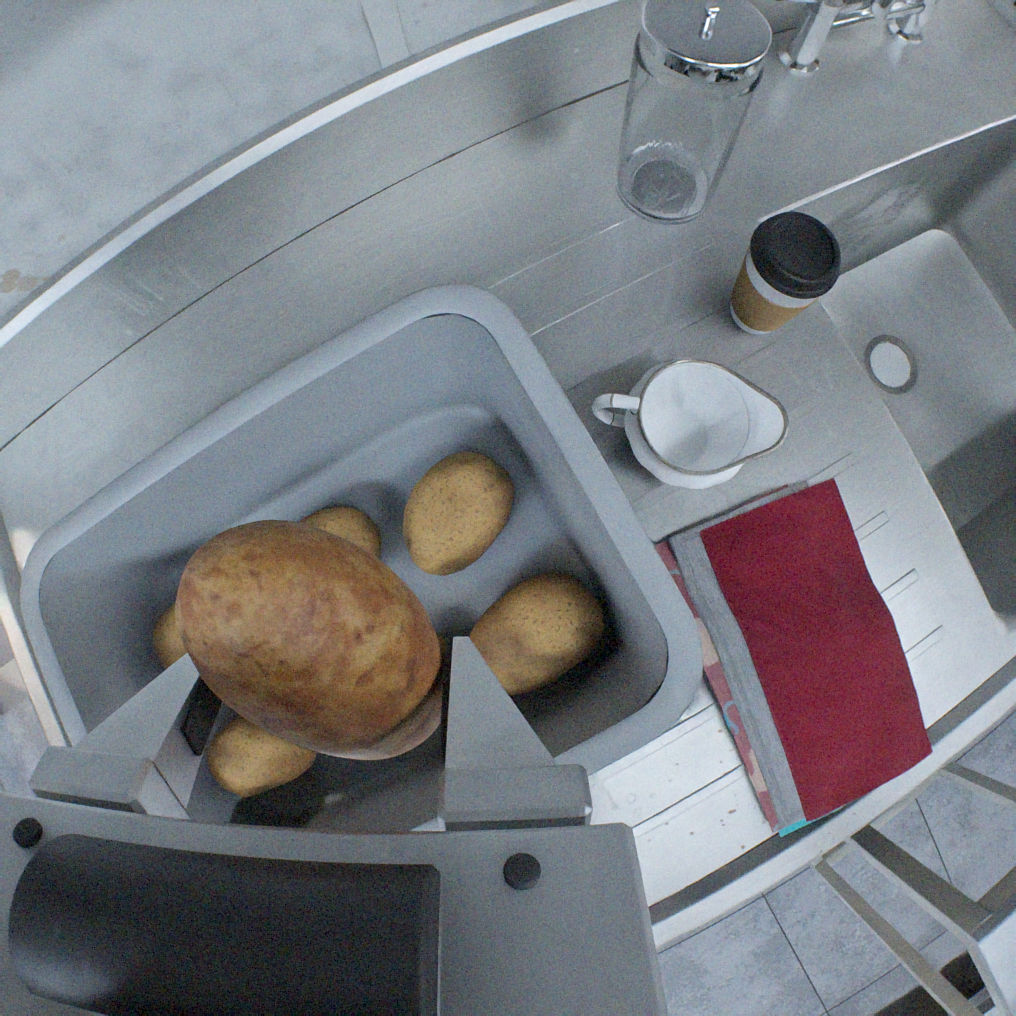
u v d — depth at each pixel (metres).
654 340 0.462
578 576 0.442
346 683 0.117
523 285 0.473
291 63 0.339
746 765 0.407
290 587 0.111
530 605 0.384
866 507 0.442
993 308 0.757
